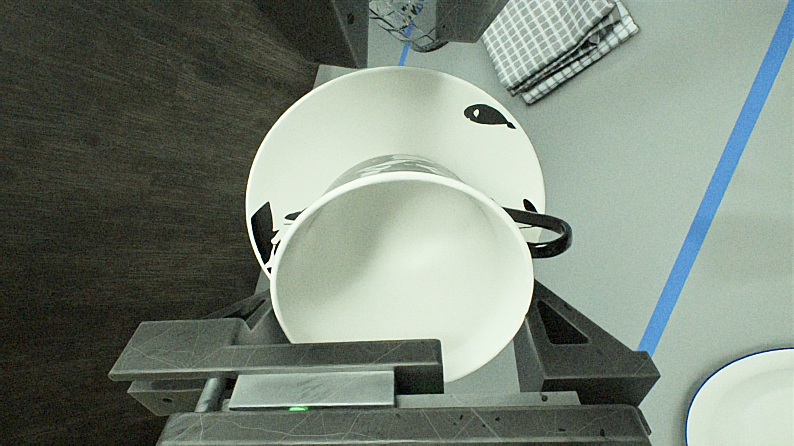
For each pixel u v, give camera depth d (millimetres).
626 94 429
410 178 103
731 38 371
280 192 169
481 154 166
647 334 389
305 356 93
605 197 431
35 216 632
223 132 791
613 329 410
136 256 757
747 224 347
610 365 108
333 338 144
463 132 161
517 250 118
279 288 121
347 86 145
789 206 330
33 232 637
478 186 176
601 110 445
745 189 351
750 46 360
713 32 381
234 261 906
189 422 83
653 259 393
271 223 173
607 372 106
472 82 578
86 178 662
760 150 347
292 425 80
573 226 452
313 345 95
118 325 777
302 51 91
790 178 331
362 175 120
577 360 110
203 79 734
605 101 444
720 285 355
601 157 439
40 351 700
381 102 153
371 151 170
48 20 568
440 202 176
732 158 359
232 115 792
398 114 158
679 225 381
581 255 442
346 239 181
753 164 349
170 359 97
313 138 160
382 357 90
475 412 78
